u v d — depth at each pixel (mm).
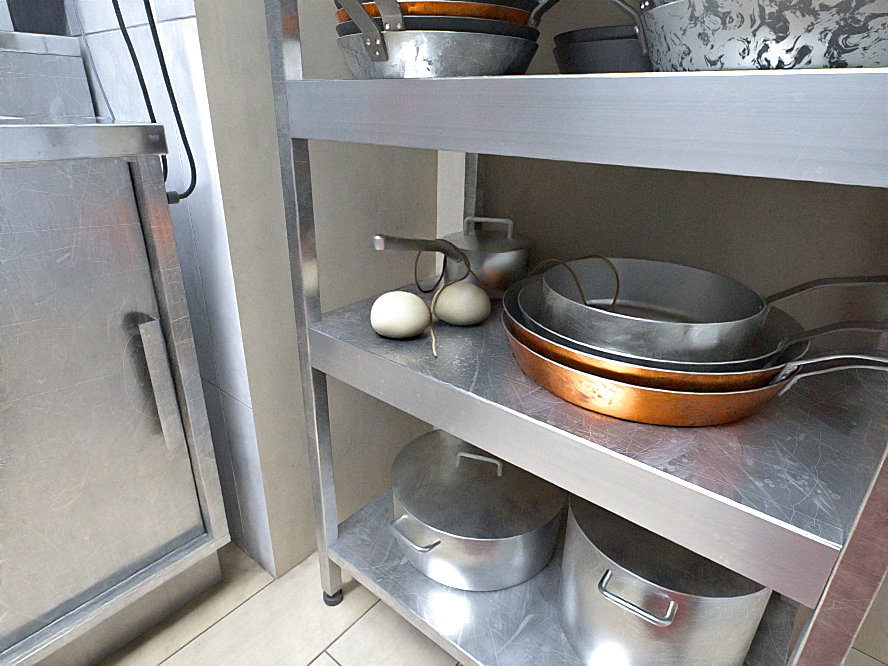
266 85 783
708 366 524
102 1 831
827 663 436
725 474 484
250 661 922
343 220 966
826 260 740
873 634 996
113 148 655
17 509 724
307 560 1129
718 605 624
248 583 1072
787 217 755
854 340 747
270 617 1002
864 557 395
